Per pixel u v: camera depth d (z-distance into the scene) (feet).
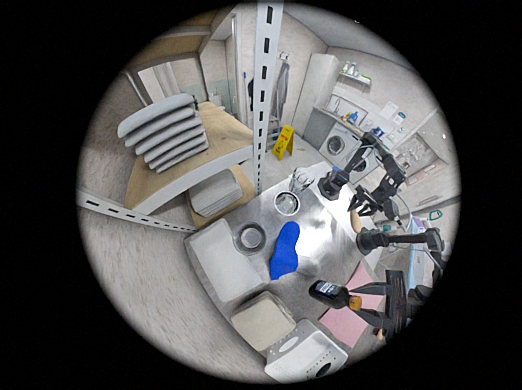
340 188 1.766
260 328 0.390
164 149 0.364
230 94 6.871
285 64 2.795
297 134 7.856
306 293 0.696
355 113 3.860
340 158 5.543
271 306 0.510
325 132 5.390
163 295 0.278
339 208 1.828
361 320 0.418
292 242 0.961
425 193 1.649
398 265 1.472
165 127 0.322
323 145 6.142
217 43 2.497
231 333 0.403
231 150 0.611
